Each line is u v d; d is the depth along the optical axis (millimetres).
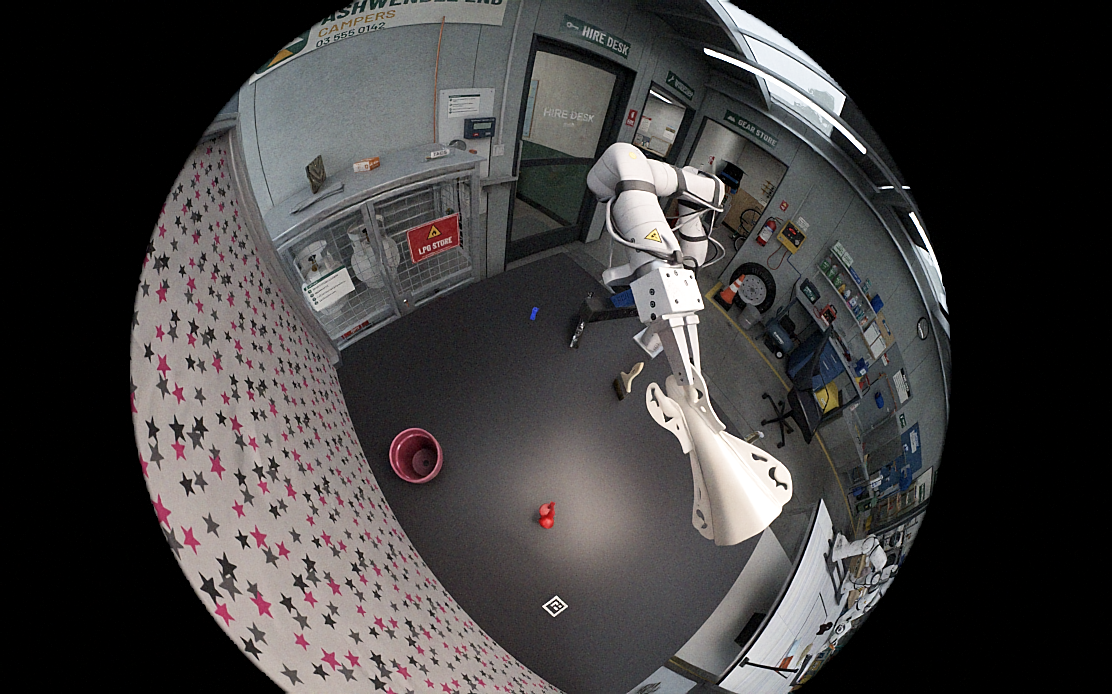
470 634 378
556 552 606
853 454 1449
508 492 680
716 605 499
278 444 254
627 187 270
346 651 91
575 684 345
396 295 1068
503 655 380
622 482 737
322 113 414
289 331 456
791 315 2348
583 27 529
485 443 744
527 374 884
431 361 853
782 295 2354
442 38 391
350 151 715
